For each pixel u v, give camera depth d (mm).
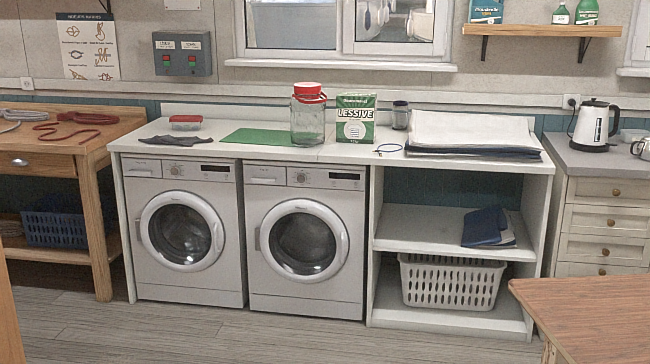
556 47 2967
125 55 3378
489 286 2941
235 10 3225
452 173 3271
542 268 2906
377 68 3071
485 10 2834
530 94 3047
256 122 3282
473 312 3005
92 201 2988
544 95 3032
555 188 2723
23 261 3649
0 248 1958
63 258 3204
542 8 2919
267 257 2910
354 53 3169
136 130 3105
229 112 3343
